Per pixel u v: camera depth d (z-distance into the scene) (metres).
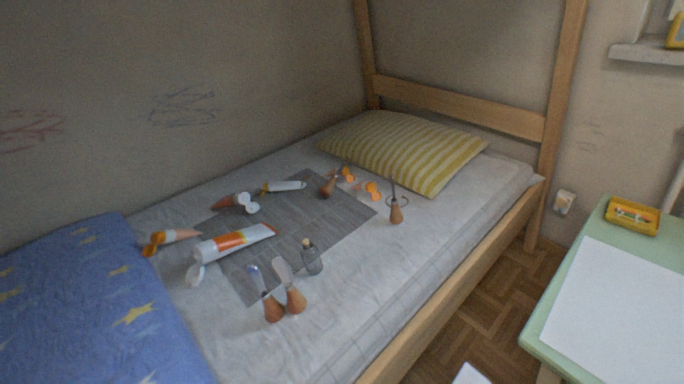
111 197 0.988
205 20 1.020
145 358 0.549
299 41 1.273
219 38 1.063
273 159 1.192
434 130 1.119
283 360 0.572
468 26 1.120
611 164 0.983
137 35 0.916
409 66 1.406
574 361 0.508
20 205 0.868
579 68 0.928
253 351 0.594
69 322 0.617
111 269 0.722
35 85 0.820
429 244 0.785
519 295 1.141
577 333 0.544
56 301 0.660
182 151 1.086
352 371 0.589
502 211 0.951
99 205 0.975
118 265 0.734
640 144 0.904
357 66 1.530
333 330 0.611
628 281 0.623
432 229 0.828
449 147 1.043
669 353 0.514
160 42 0.956
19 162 0.842
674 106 0.815
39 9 0.791
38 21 0.794
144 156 1.014
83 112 0.889
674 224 0.745
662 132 0.856
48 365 0.558
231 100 1.151
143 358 0.549
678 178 0.790
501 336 1.022
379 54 1.509
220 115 1.139
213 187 1.058
